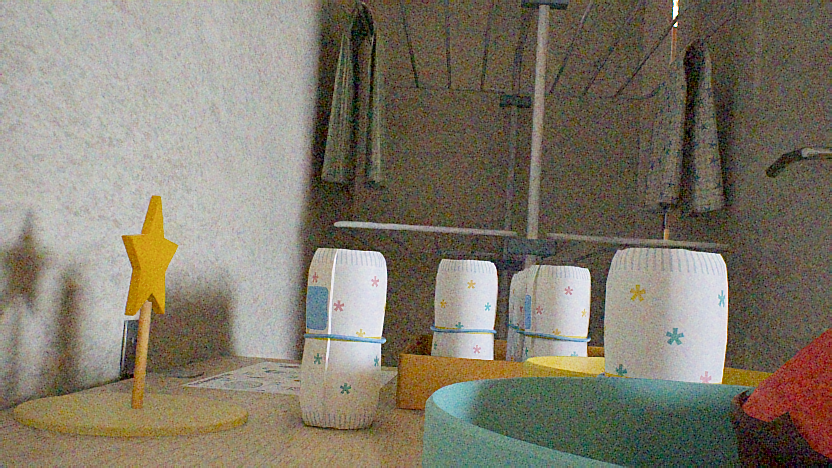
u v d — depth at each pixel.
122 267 0.592
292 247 1.184
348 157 1.324
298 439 0.383
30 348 0.470
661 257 0.279
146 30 0.609
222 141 0.814
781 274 1.126
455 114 1.814
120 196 0.581
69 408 0.404
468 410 0.221
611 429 0.261
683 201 1.428
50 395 0.497
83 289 0.532
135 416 0.394
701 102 1.361
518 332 0.601
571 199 1.782
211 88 0.770
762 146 1.228
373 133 1.288
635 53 1.802
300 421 0.435
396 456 0.358
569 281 0.525
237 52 0.848
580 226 1.776
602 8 1.815
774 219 1.163
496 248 1.782
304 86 1.200
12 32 0.432
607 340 0.292
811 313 1.023
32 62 0.454
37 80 0.460
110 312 0.576
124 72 0.575
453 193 1.798
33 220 0.465
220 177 0.815
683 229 1.638
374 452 0.364
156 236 0.425
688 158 1.413
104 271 0.562
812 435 0.192
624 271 0.286
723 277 0.283
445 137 1.810
